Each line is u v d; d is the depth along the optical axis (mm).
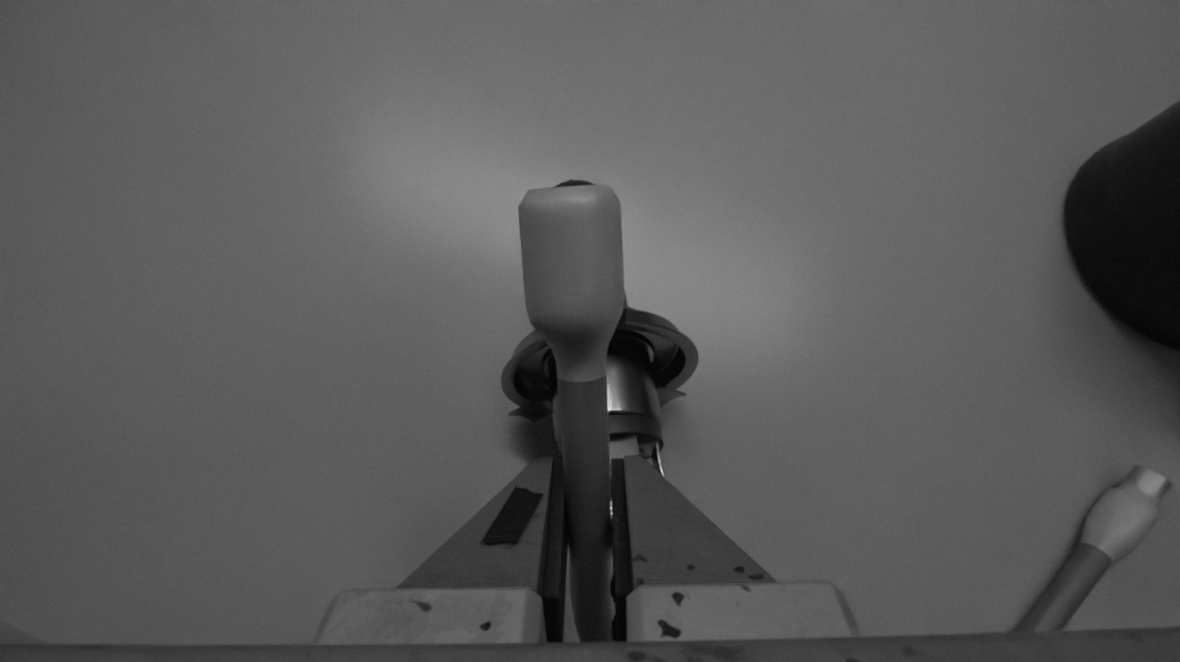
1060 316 167
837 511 149
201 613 136
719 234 169
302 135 171
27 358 150
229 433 147
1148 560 149
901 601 144
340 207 165
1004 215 175
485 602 63
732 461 151
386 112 174
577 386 78
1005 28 194
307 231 163
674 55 185
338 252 162
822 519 148
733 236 169
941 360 161
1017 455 155
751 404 156
